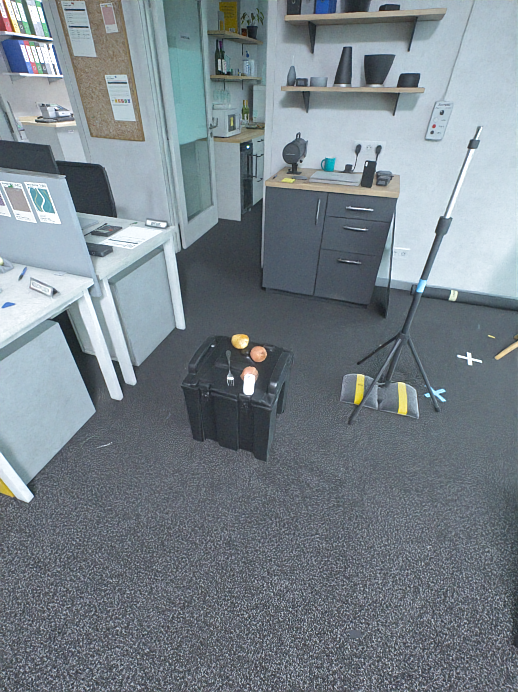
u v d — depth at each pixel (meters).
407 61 2.158
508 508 1.456
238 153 3.959
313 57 2.289
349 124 2.434
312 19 1.995
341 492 1.494
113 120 2.948
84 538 1.333
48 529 1.359
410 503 1.462
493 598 1.205
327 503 1.454
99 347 1.657
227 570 1.251
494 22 1.962
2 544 1.317
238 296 2.859
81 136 3.130
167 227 2.013
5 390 1.291
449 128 2.277
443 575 1.254
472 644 1.107
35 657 1.069
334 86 2.201
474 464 1.619
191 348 2.287
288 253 2.575
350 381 1.979
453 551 1.318
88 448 1.654
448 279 2.833
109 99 2.859
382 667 1.059
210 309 2.687
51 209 1.332
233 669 1.048
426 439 1.726
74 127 4.989
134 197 3.331
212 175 3.933
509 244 2.553
